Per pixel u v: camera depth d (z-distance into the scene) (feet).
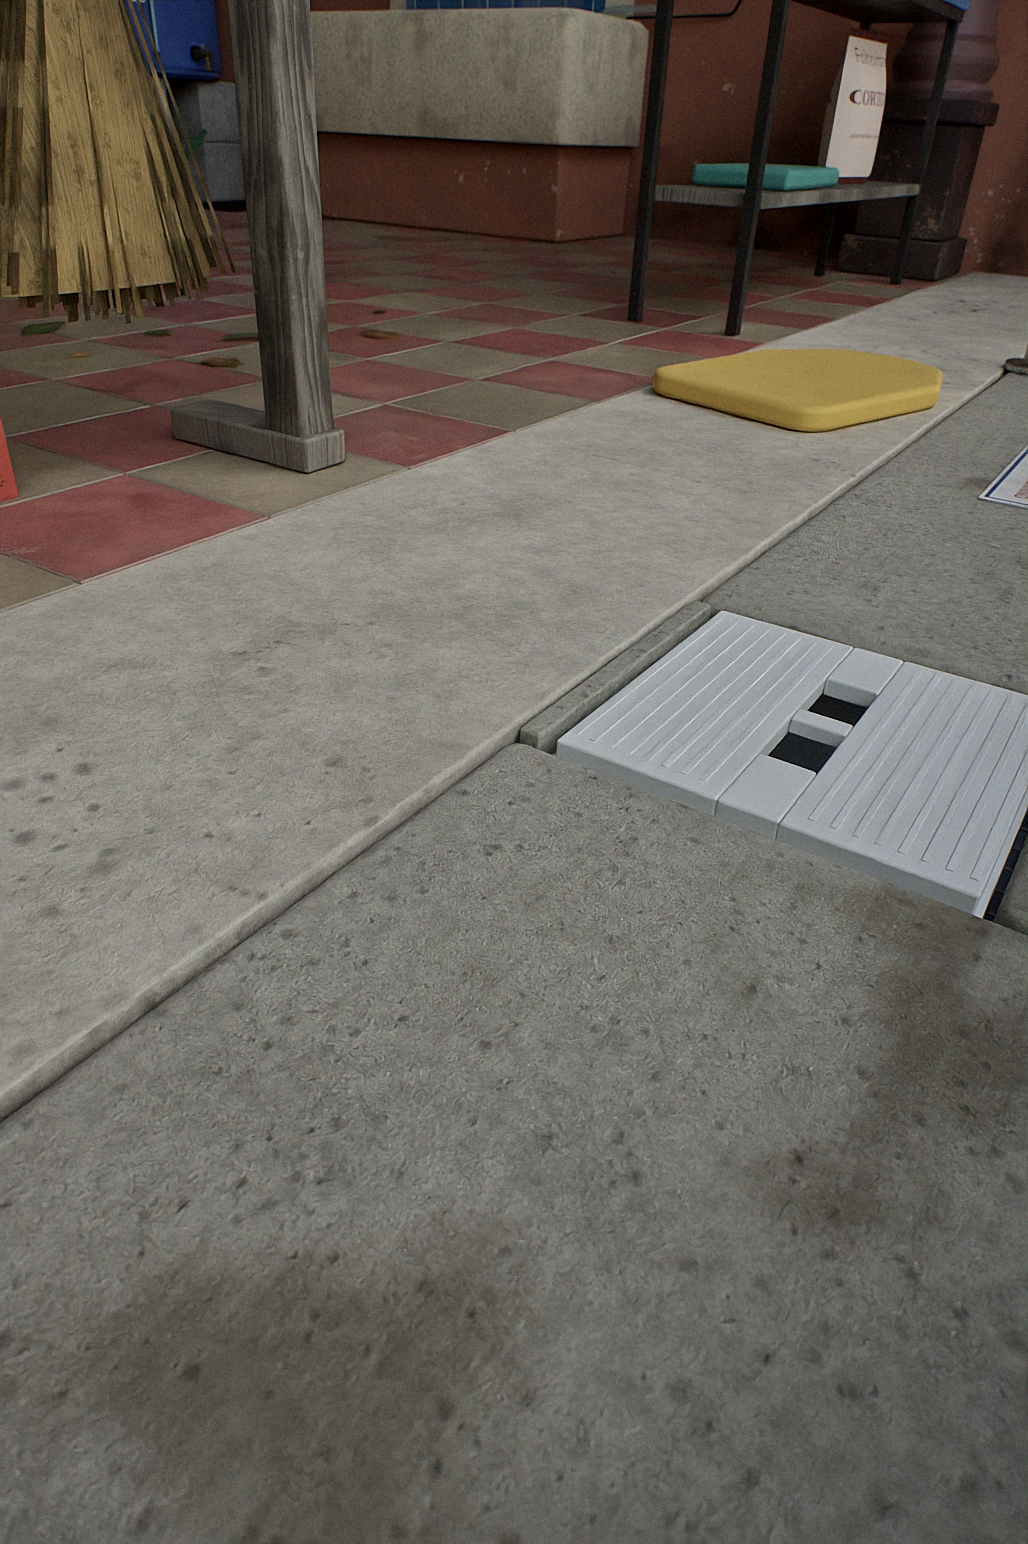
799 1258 1.069
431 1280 1.033
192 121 12.629
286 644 2.248
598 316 6.344
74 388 4.191
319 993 1.364
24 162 2.548
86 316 2.786
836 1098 1.249
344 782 1.792
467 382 4.586
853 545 2.949
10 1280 1.016
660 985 1.402
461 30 9.536
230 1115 1.193
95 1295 1.006
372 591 2.519
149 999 1.363
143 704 1.997
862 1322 1.014
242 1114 1.195
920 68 8.055
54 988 1.348
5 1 2.414
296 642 2.259
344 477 3.306
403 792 1.772
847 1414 0.940
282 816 1.698
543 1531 0.852
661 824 1.728
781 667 2.264
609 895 1.563
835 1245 1.083
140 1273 1.027
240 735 1.913
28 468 3.256
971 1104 1.250
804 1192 1.136
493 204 10.337
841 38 9.263
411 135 10.293
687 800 1.844
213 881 1.547
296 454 3.287
